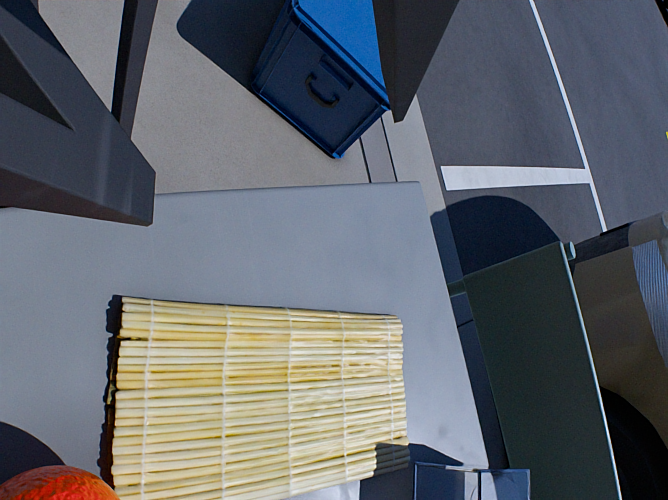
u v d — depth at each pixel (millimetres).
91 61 950
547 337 487
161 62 1069
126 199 65
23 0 51
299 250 328
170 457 230
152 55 1056
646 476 1114
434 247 434
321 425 296
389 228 398
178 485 229
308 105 1229
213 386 258
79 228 235
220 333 265
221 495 242
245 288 293
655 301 1182
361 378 328
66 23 927
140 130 995
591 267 1504
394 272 389
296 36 1045
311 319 310
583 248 1695
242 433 261
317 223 346
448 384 400
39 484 145
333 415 304
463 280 568
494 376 548
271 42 1117
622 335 1234
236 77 1208
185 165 1050
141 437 224
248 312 282
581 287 1473
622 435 1176
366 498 315
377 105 1149
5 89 52
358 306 353
